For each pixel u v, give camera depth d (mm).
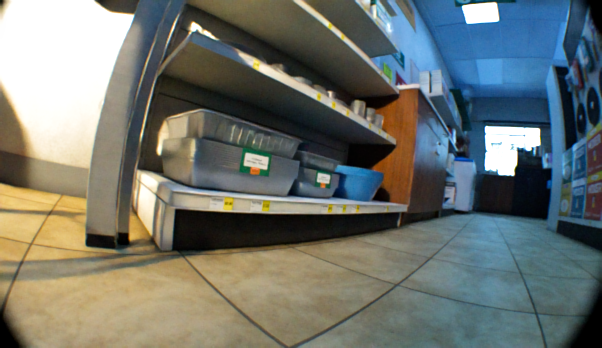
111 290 222
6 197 292
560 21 1619
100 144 327
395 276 477
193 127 522
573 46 922
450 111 2672
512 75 3702
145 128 734
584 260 381
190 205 429
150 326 188
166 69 703
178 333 194
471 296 342
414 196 1367
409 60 2568
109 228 340
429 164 1592
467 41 3354
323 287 397
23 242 198
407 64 2509
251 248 571
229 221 531
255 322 255
